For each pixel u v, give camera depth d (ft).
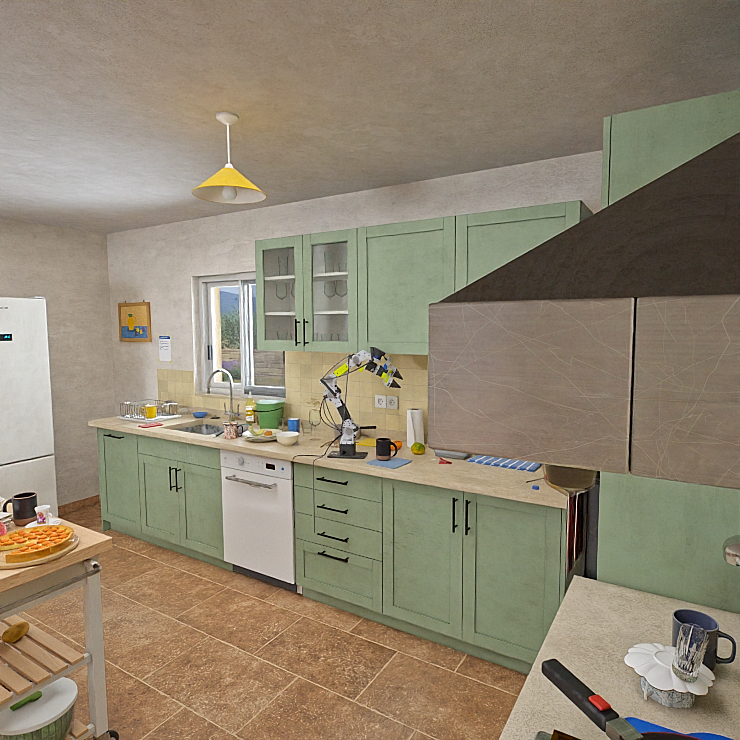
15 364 11.726
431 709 7.251
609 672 3.581
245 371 13.234
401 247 9.223
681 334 0.709
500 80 5.948
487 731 6.853
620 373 0.753
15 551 5.489
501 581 7.878
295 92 6.220
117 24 4.792
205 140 7.816
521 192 9.104
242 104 6.549
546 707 3.259
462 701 7.400
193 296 13.940
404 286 9.251
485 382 0.863
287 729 6.910
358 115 6.918
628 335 0.744
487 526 7.930
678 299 0.708
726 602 4.326
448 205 9.839
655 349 0.727
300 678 7.904
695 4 4.549
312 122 7.147
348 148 8.214
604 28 4.910
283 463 9.931
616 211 0.940
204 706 7.337
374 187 10.569
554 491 7.434
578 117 7.035
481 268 8.476
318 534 9.510
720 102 4.090
